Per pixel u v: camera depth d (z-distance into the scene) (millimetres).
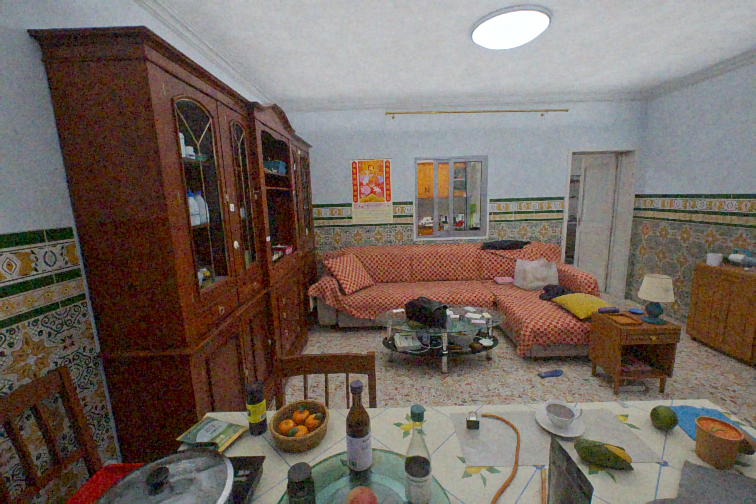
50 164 1292
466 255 4182
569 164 4258
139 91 1292
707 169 3411
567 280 3758
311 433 1021
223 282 1824
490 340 2927
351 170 4273
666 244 3920
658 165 4010
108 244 1399
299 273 3332
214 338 1727
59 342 1297
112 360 1494
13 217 1156
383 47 2593
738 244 3128
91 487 1246
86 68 1277
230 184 1956
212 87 1777
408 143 4225
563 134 4205
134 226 1386
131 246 1401
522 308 3135
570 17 2228
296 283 3238
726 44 2735
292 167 3187
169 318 1458
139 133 1320
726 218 3229
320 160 4263
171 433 1559
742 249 3000
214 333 1668
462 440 1055
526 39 2337
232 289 1935
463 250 4232
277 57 2716
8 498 1037
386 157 4256
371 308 3596
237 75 2983
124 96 1295
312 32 2322
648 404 1203
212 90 1776
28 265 1192
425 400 2459
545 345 2870
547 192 4334
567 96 4055
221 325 1759
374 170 4273
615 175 4581
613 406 1199
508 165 4273
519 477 913
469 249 4247
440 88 3650
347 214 4377
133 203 1369
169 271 1420
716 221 3327
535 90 3831
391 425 1136
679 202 3733
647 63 3102
